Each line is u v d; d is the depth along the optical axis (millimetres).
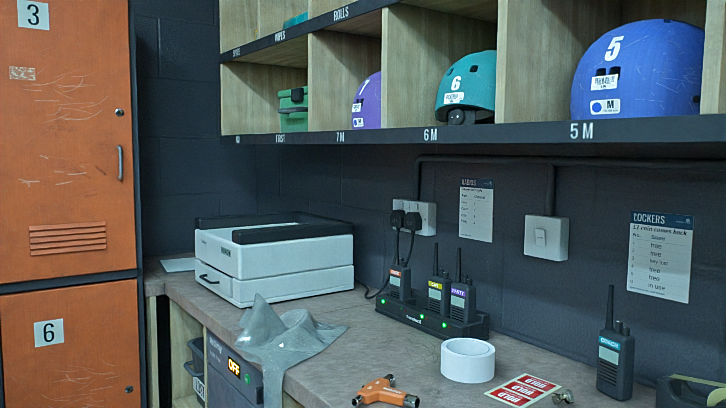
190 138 2132
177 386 1708
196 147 2149
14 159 1422
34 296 1475
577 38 886
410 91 1057
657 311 944
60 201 1493
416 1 1016
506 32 786
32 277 1469
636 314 975
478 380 967
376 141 1048
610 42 723
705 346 883
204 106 2154
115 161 1566
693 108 675
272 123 1823
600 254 1027
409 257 1410
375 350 1121
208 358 1412
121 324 1613
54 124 1469
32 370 1487
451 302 1199
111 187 1566
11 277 1441
